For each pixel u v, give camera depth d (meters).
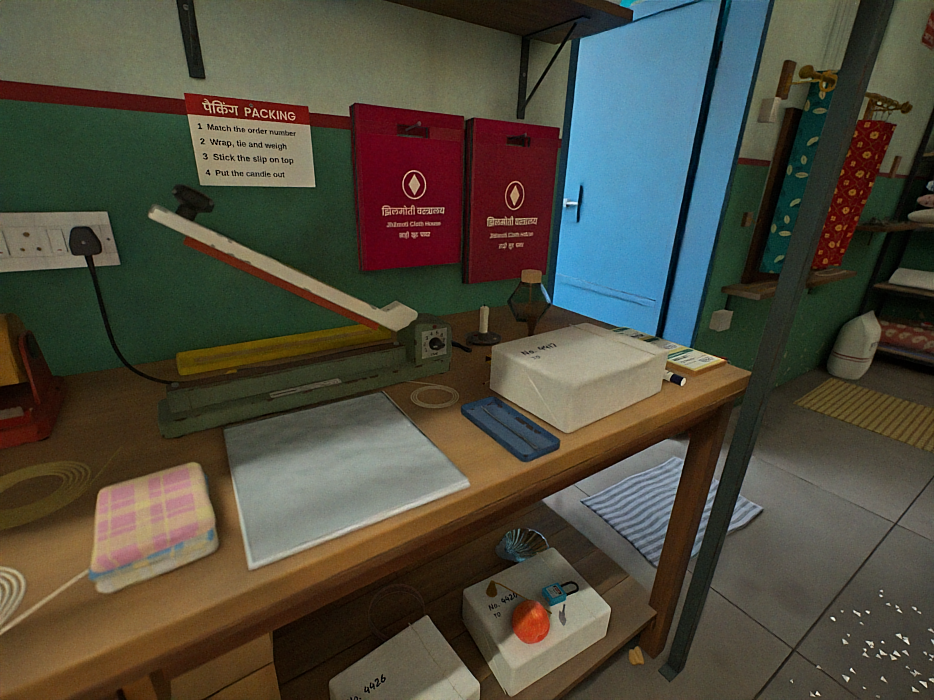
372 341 0.990
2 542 0.436
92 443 0.596
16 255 0.671
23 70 0.648
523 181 1.170
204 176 0.807
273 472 0.531
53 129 0.684
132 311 0.814
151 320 0.835
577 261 2.533
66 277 0.747
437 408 0.715
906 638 1.272
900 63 2.345
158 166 0.768
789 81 1.761
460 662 0.904
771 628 1.292
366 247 0.987
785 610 1.349
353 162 0.941
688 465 1.001
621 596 1.195
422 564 1.274
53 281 0.740
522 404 0.712
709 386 0.825
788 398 2.714
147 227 0.787
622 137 2.146
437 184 1.035
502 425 0.669
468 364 0.888
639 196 2.121
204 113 0.778
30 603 0.376
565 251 2.601
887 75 2.302
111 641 0.348
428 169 1.010
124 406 0.690
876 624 1.314
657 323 2.132
